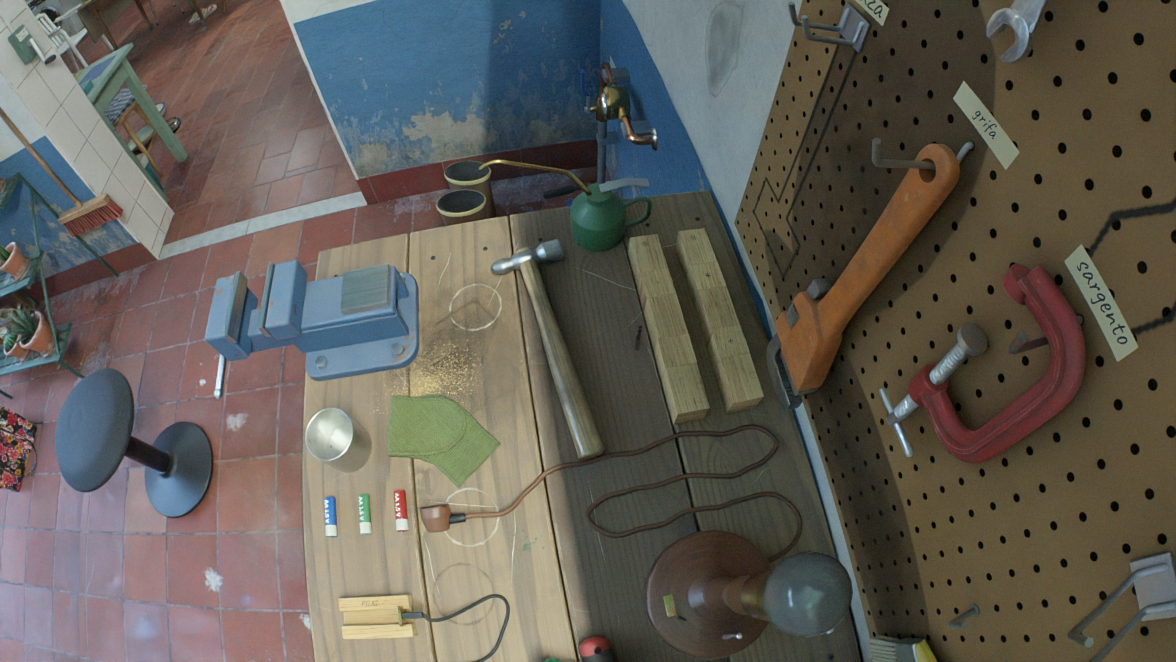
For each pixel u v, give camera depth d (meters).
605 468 0.598
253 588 1.211
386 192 1.885
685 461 0.604
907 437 0.373
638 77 1.134
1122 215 0.158
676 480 0.588
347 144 1.635
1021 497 0.246
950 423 0.293
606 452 0.608
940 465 0.331
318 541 0.538
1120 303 0.168
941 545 0.329
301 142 2.128
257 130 2.199
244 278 0.594
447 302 0.703
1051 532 0.218
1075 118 0.173
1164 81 0.115
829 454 0.513
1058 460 0.216
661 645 0.499
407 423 0.603
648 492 0.585
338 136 1.591
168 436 1.363
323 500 0.564
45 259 1.494
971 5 0.216
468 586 0.527
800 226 0.508
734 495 0.584
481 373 0.654
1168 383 0.141
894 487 0.395
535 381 0.650
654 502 0.579
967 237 0.278
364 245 0.751
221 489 1.351
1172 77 0.110
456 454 0.597
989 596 0.269
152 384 1.511
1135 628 0.142
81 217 1.364
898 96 0.312
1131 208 0.152
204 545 1.254
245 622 1.156
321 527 0.547
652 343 0.674
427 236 0.759
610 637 0.504
